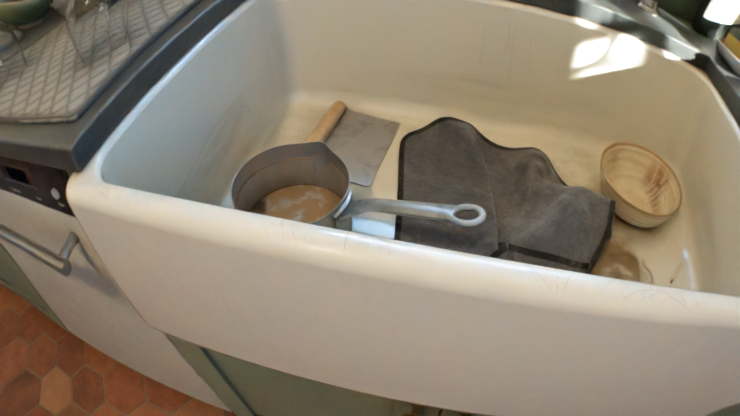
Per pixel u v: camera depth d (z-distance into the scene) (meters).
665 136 0.635
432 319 0.316
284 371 0.472
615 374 0.325
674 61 0.530
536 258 0.489
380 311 0.324
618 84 0.605
